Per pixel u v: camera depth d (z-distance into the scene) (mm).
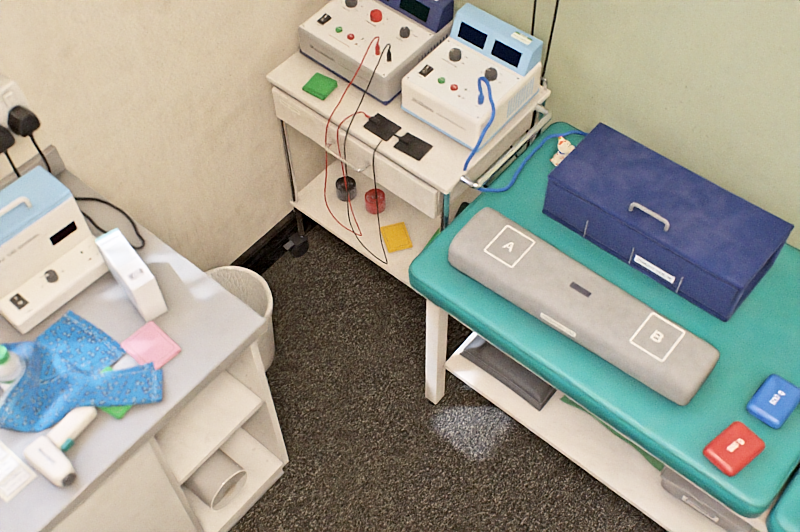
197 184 2601
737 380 2116
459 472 2702
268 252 3039
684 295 2224
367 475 2702
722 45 2113
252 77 2536
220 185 2687
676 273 2188
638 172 2254
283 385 2865
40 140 2088
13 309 1906
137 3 2091
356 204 2916
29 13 1896
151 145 2370
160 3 2142
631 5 2204
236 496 2497
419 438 2761
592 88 2460
